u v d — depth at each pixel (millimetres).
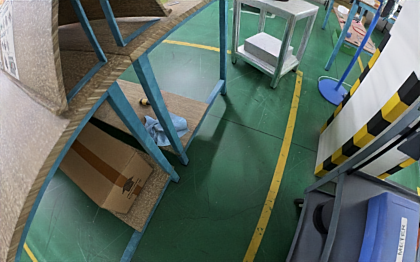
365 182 515
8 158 206
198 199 953
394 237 318
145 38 361
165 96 1096
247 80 1404
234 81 1398
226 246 825
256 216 902
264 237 843
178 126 948
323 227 667
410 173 950
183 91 1351
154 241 831
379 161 625
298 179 997
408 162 517
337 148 787
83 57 348
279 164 1047
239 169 1038
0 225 136
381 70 497
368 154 396
